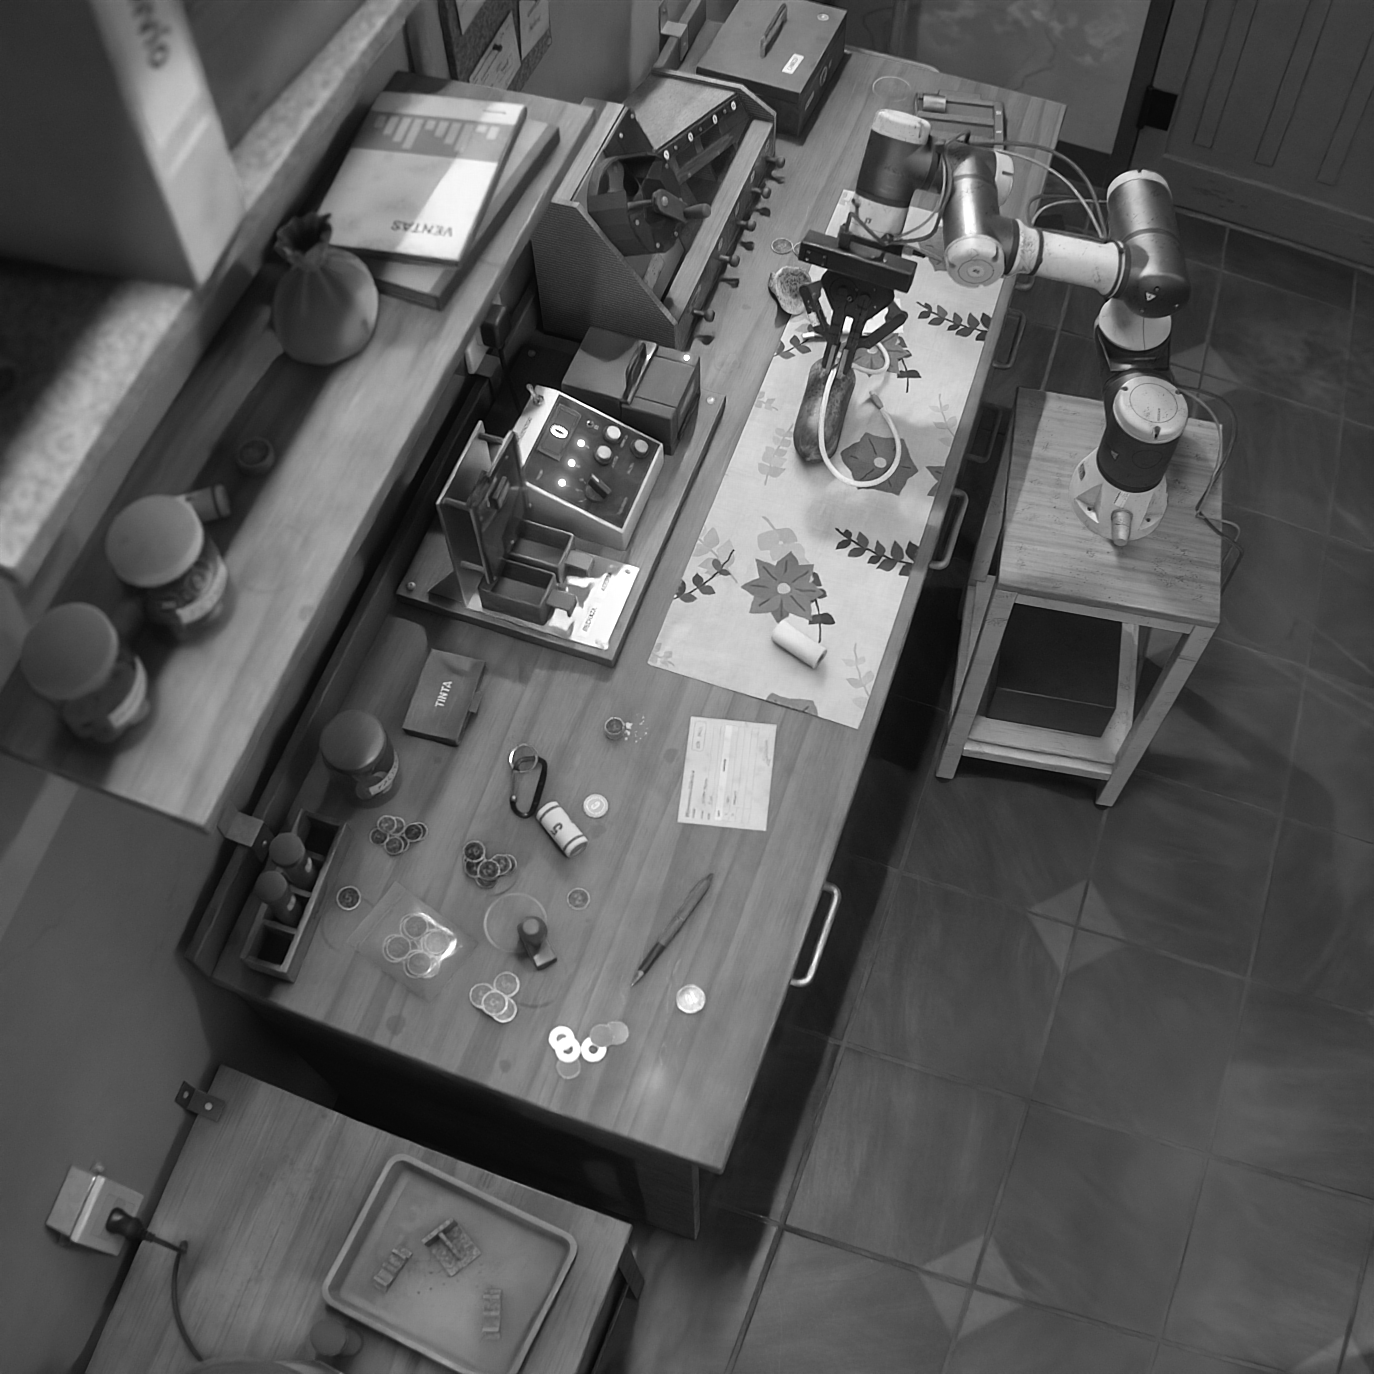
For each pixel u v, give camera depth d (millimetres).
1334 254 2914
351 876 1540
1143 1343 1995
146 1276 1502
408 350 1177
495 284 1212
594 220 1664
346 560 1099
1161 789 2393
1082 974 2257
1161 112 2783
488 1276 1498
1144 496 1838
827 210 1946
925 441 1766
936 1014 2239
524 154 1250
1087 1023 2222
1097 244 1567
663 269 1798
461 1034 1461
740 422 1787
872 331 1843
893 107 2039
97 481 1097
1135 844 2352
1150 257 1559
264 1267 1507
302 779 1583
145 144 684
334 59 865
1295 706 2452
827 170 1981
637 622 1667
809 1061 2213
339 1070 1827
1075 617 2257
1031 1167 2125
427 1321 1477
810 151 1999
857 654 1639
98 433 740
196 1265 1508
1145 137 2857
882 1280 2059
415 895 1529
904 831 2377
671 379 1707
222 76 790
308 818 1540
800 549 1702
